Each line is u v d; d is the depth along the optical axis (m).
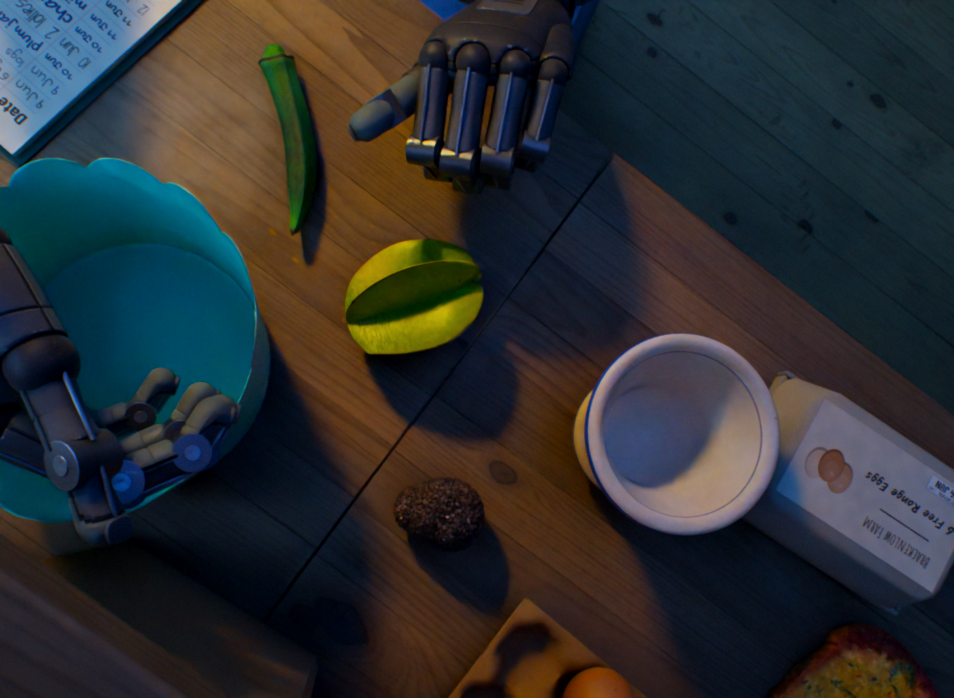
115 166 0.433
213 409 0.355
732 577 0.579
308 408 0.550
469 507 0.513
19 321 0.304
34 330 0.305
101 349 0.530
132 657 0.188
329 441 0.550
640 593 0.569
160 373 0.398
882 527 0.520
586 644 0.559
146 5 0.555
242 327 0.545
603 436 0.465
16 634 0.182
